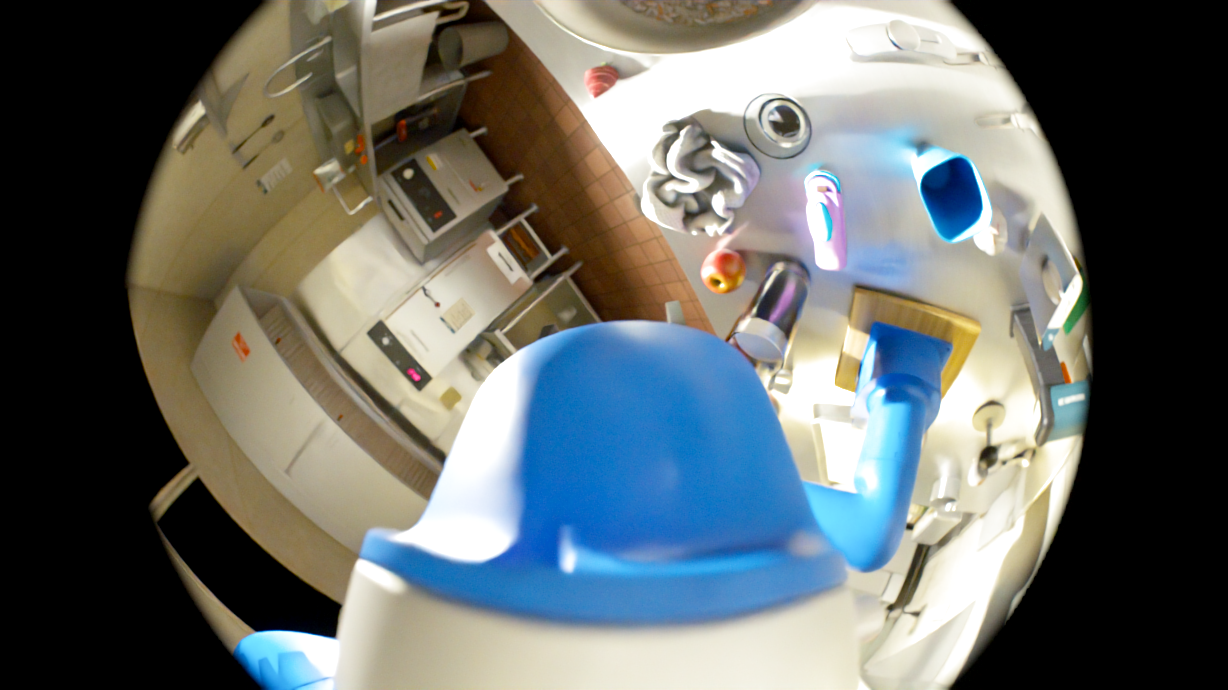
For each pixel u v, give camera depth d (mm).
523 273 2104
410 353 1637
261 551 447
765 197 303
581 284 2579
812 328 384
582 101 345
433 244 1747
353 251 1803
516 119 1540
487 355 2132
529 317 2767
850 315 314
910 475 173
